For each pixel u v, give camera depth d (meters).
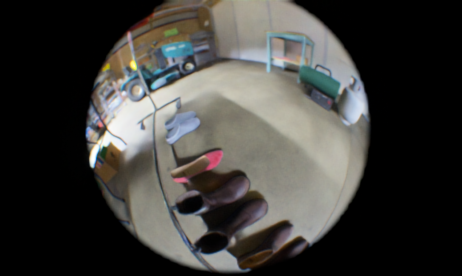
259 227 0.240
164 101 1.081
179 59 1.688
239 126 0.617
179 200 0.224
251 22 1.413
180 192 0.370
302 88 0.942
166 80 1.551
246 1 0.908
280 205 0.288
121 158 0.517
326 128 0.499
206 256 0.148
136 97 1.313
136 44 1.786
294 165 0.395
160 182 0.264
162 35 2.346
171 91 1.296
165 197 0.229
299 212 0.238
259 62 2.065
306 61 0.993
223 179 0.408
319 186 0.282
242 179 0.356
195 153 0.517
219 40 2.719
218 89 1.033
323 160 0.362
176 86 1.423
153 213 0.273
